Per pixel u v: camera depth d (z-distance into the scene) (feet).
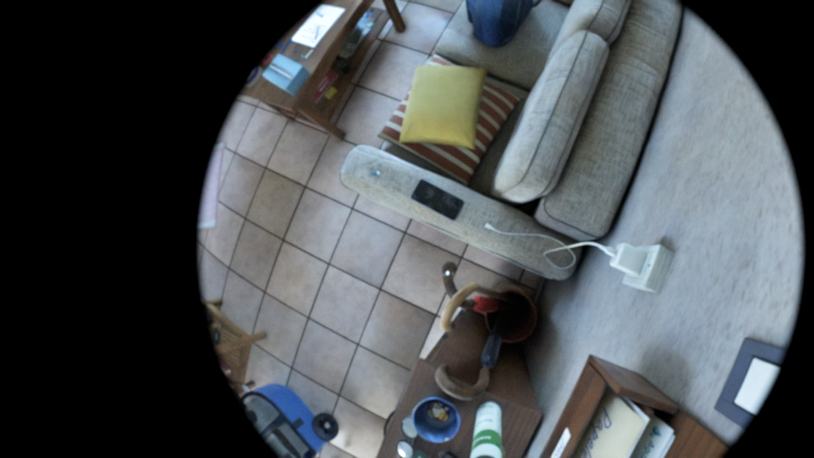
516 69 3.364
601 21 2.108
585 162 2.273
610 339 1.637
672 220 1.503
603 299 1.987
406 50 4.785
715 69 1.533
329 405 4.541
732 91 1.278
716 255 1.051
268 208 4.664
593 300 2.159
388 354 4.585
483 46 3.368
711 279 1.028
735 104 1.226
